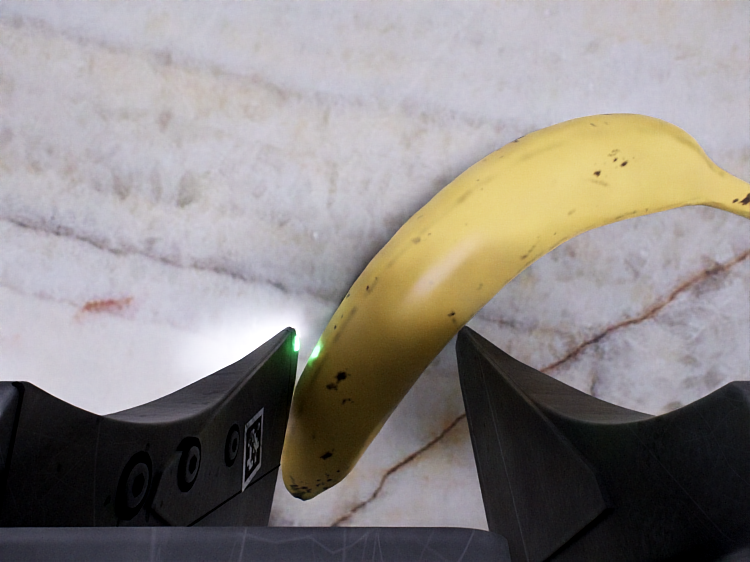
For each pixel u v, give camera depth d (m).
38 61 0.207
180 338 0.211
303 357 0.211
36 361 0.210
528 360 0.212
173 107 0.208
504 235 0.130
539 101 0.209
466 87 0.209
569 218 0.132
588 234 0.211
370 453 0.212
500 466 0.110
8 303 0.210
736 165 0.210
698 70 0.209
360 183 0.209
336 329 0.139
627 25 0.209
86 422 0.050
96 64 0.207
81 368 0.211
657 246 0.211
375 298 0.134
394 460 0.212
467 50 0.208
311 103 0.208
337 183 0.209
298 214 0.210
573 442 0.073
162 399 0.090
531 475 0.090
